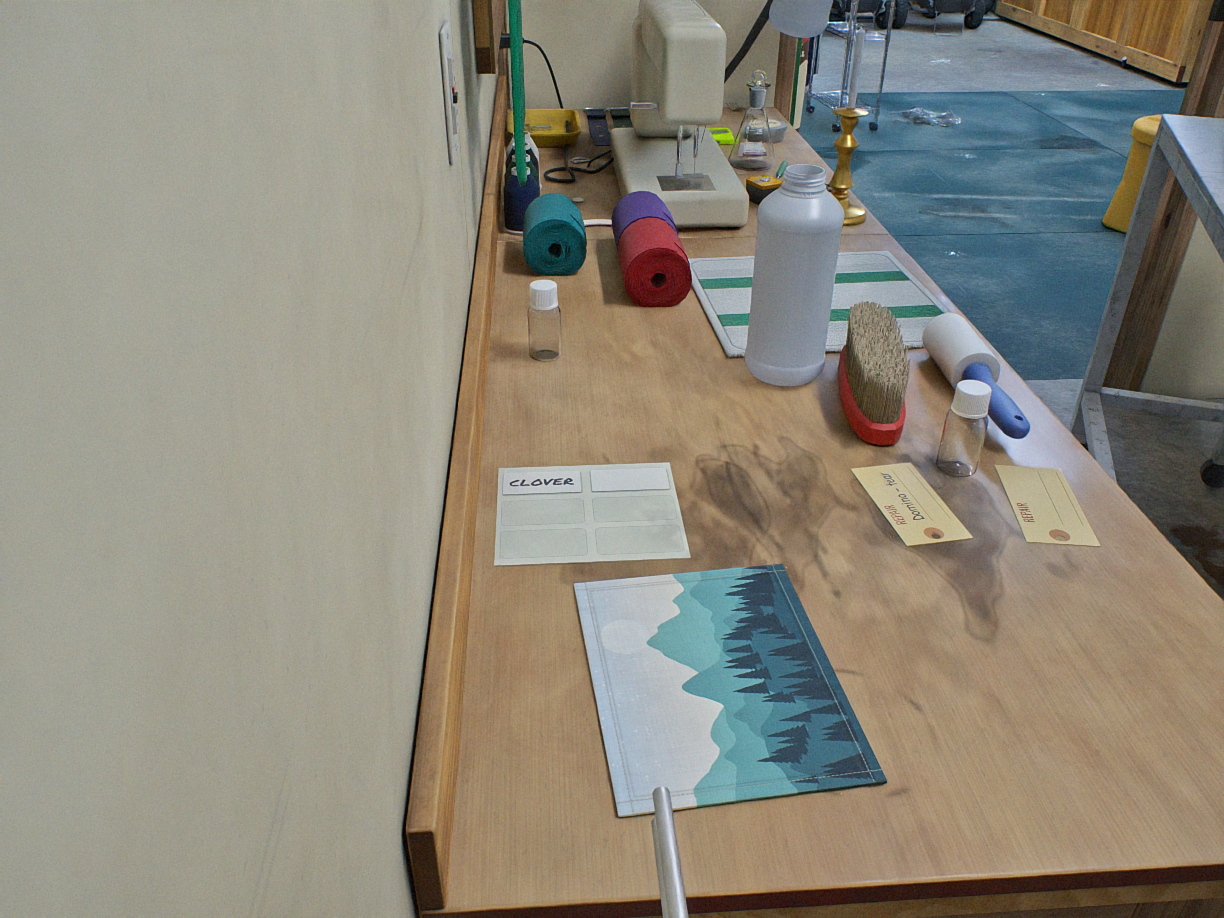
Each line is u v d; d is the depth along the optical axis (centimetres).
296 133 33.6
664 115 138.9
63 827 16.3
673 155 160.5
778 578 78.1
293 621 31.2
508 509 86.2
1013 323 312.4
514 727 65.3
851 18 482.9
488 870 56.3
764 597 76.1
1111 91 600.4
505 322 119.5
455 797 60.5
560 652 71.3
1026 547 82.2
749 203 158.8
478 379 93.2
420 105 69.7
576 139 186.1
